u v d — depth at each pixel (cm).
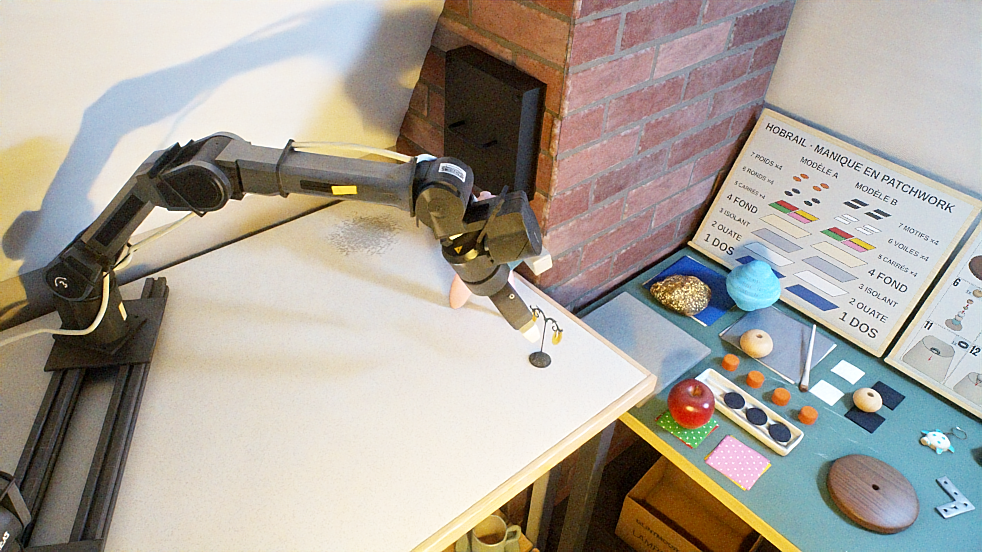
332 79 114.8
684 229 157.0
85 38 80.9
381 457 95.0
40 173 93.4
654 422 118.3
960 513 108.1
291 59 104.9
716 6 119.4
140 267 120.4
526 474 94.5
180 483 90.0
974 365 124.0
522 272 128.7
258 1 92.0
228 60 97.3
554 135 108.0
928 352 128.4
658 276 148.3
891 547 103.2
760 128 148.1
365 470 93.3
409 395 103.6
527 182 114.6
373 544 85.4
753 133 149.1
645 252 149.4
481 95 110.2
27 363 103.6
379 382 105.2
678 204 148.3
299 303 117.2
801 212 142.7
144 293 112.2
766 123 147.3
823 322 138.4
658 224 146.7
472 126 115.0
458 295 117.0
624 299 140.3
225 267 123.1
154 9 83.4
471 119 114.4
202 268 122.5
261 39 97.9
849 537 104.0
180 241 123.1
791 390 125.9
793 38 141.3
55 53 80.2
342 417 99.7
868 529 105.2
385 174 80.4
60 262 91.2
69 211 102.7
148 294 112.2
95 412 97.6
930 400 126.2
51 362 99.2
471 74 110.0
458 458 95.7
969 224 124.9
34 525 84.4
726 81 135.0
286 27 98.9
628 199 132.8
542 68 105.0
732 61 132.6
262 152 82.2
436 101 128.4
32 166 91.6
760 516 105.7
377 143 140.4
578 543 137.3
